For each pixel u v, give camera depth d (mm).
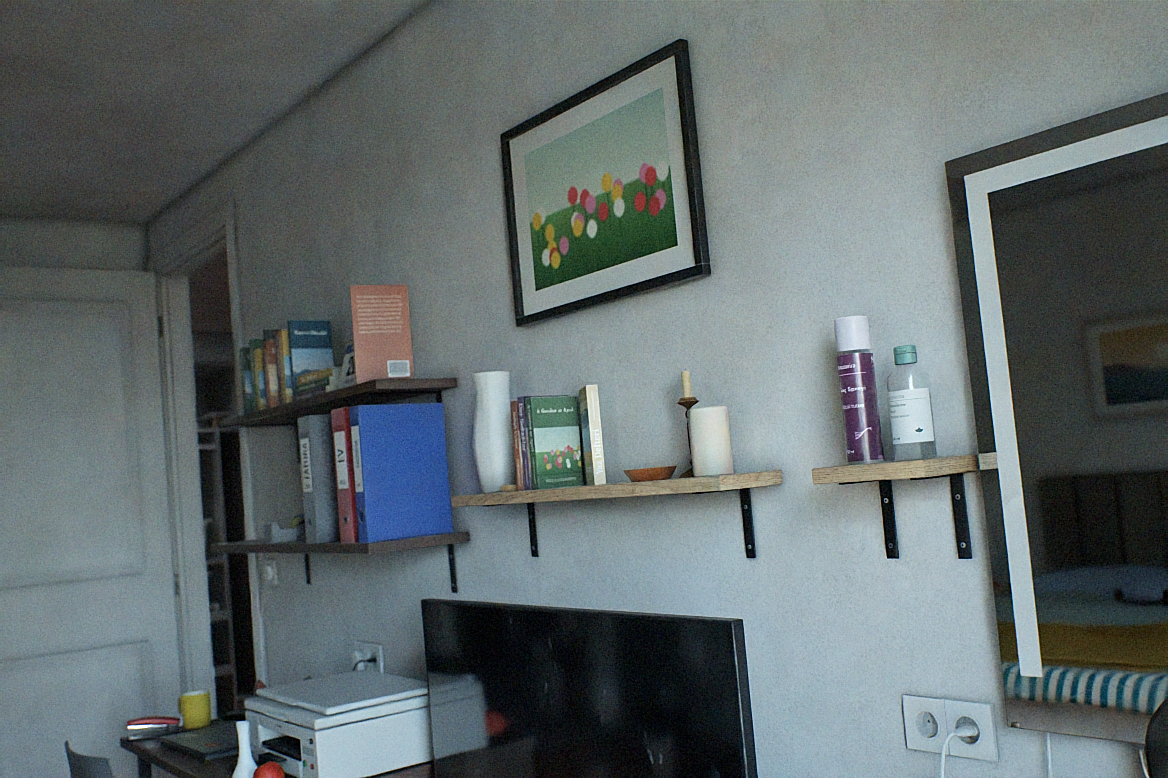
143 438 4426
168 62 2991
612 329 2230
